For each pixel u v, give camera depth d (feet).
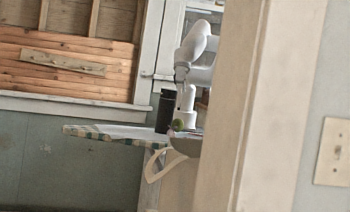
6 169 16.691
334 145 4.768
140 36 17.251
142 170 17.338
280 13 4.478
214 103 4.937
